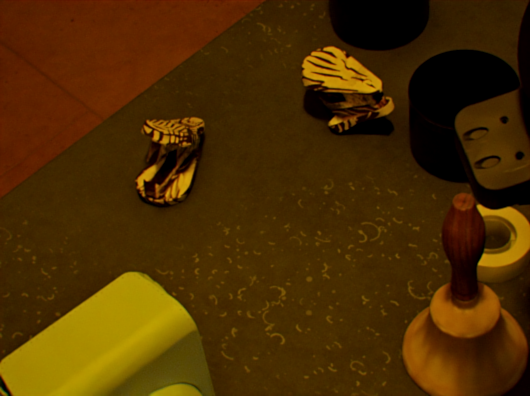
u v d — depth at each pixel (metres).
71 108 2.174
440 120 0.963
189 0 2.308
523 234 0.943
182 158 1.023
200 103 1.078
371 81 1.006
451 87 0.982
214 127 1.060
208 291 0.961
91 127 2.144
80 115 2.162
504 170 0.642
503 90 0.975
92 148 1.058
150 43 2.251
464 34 1.098
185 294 0.962
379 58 1.090
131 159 1.047
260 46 1.112
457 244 0.801
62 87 2.207
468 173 0.659
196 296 0.960
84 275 0.981
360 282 0.954
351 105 1.030
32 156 2.117
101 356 0.776
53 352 0.781
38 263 0.992
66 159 1.054
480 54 1.000
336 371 0.910
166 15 2.290
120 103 2.171
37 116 2.170
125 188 1.029
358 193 1.004
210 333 0.939
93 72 2.221
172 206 1.014
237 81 1.089
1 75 2.237
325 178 1.016
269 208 1.003
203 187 1.022
